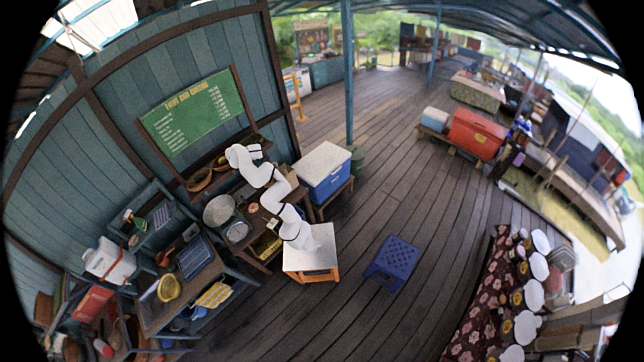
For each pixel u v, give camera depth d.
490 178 2.243
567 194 1.843
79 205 0.542
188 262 1.118
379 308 1.449
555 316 0.542
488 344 0.708
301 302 1.562
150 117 0.734
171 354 0.996
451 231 1.831
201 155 1.282
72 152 0.421
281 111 1.631
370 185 2.412
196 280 1.030
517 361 0.428
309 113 3.925
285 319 1.458
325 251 1.211
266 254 1.610
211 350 1.209
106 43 0.645
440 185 2.282
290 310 1.515
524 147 1.537
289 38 6.710
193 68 0.882
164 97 0.835
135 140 0.798
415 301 1.432
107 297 0.713
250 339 1.323
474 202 2.040
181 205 1.164
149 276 1.026
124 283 0.775
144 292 0.924
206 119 1.045
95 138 0.545
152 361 0.721
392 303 1.464
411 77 5.455
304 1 2.765
